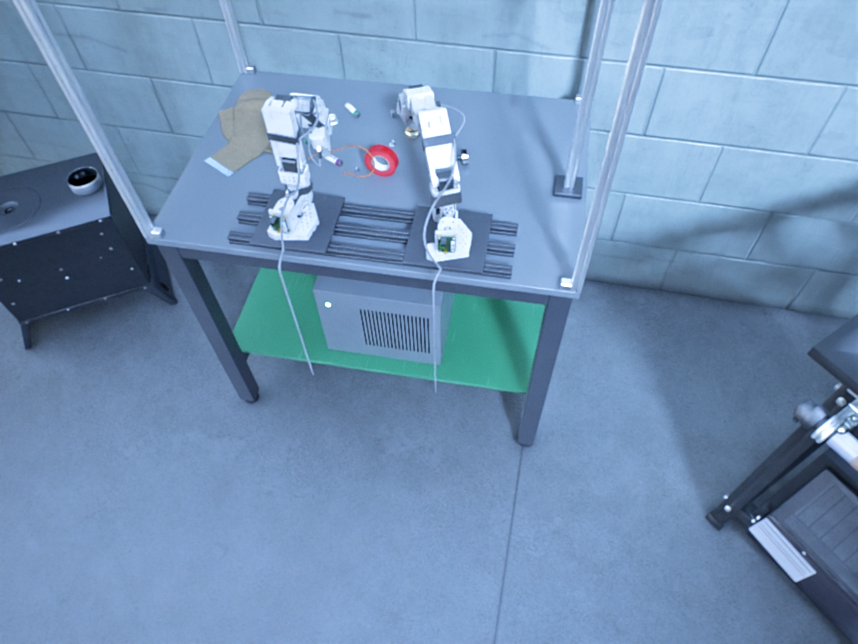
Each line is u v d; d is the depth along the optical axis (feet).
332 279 5.190
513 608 5.266
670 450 6.028
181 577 5.466
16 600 5.389
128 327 6.987
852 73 4.760
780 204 5.841
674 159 5.697
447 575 5.427
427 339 5.414
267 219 4.373
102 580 5.466
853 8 4.405
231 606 5.324
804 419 3.557
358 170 4.746
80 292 6.543
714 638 5.106
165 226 4.477
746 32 4.686
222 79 6.058
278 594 5.370
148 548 5.613
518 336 5.879
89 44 6.062
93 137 3.731
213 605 5.331
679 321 6.870
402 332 5.397
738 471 5.895
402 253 4.196
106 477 5.999
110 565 5.537
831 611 4.600
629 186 6.044
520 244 4.307
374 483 5.907
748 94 5.064
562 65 5.204
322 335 5.934
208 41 5.749
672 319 6.887
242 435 6.216
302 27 5.433
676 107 5.287
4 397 6.518
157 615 5.297
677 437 6.102
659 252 6.648
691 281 6.891
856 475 4.079
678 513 5.685
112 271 6.490
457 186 4.003
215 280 7.340
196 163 4.849
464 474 5.938
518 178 4.676
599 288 7.150
